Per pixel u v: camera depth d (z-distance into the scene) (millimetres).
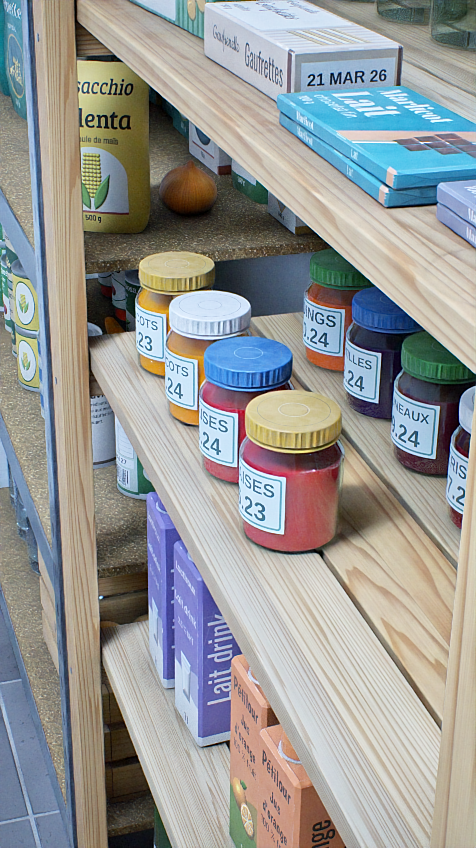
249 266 2078
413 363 1038
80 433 1311
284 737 996
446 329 536
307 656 859
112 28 1025
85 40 1159
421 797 746
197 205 1434
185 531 1004
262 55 827
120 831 1652
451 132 690
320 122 706
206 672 1255
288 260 1901
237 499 1035
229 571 945
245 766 1115
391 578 941
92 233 1398
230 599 915
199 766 1273
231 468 1044
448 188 604
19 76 1784
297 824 988
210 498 1036
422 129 694
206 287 1201
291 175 686
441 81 873
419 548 976
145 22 1043
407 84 864
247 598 916
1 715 2038
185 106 858
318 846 1005
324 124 702
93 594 1396
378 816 732
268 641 873
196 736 1293
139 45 965
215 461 1046
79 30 1154
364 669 848
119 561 1493
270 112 797
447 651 866
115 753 1652
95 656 1431
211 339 1101
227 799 1234
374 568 952
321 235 656
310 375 1237
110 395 1214
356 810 736
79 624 1407
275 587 928
